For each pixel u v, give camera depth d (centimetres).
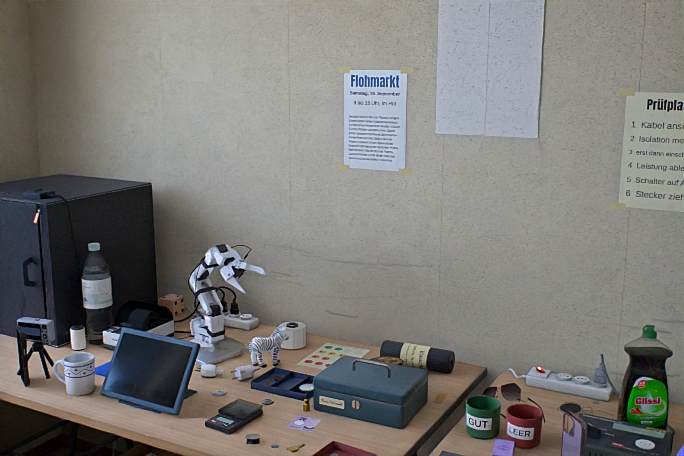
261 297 268.3
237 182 264.2
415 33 224.0
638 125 199.5
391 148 234.2
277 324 267.1
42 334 215.5
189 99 267.6
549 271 217.9
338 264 250.9
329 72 239.7
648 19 193.9
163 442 182.9
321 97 242.6
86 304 240.6
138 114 279.9
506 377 219.3
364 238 244.5
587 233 210.9
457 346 235.8
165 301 269.2
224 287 261.4
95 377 218.7
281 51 246.5
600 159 205.7
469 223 226.7
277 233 260.1
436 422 192.7
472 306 231.1
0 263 245.4
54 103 299.3
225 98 260.2
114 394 202.3
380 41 229.6
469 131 221.3
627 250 206.6
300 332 239.0
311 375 215.5
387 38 228.4
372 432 186.6
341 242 248.8
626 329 210.6
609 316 212.1
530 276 220.8
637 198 202.9
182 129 271.5
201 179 271.5
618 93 200.5
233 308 260.6
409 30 224.7
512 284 223.8
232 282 220.9
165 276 288.0
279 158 254.3
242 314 260.9
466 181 224.8
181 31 263.9
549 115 210.0
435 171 228.8
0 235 242.8
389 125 233.1
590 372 217.5
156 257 288.4
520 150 215.5
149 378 199.5
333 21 235.8
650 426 182.3
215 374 218.7
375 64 231.8
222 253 223.7
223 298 262.6
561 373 211.8
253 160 259.4
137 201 265.3
